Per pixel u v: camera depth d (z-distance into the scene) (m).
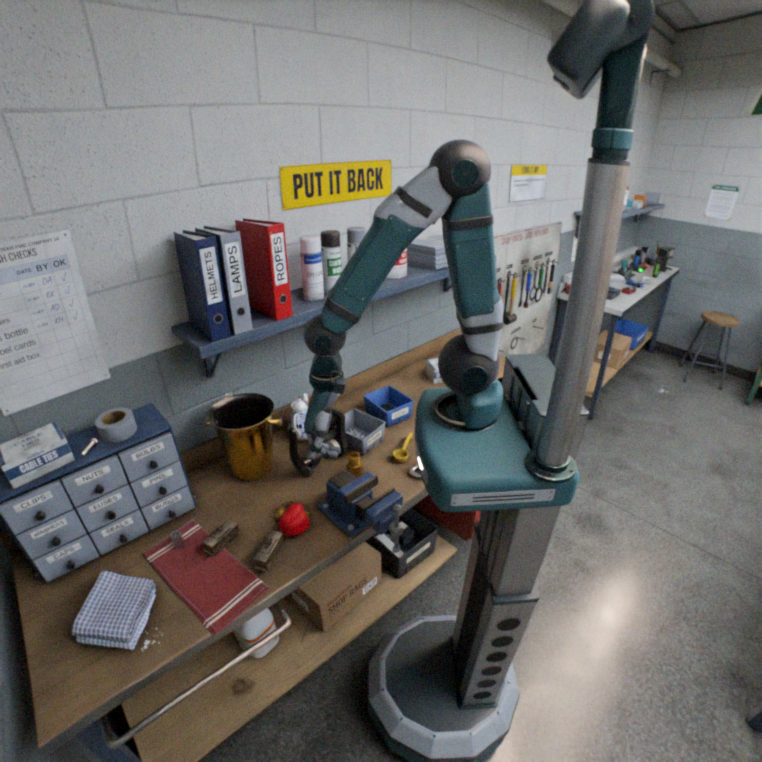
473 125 1.844
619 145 0.459
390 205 0.651
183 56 0.996
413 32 1.444
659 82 3.256
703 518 2.265
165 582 1.047
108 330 1.129
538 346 3.071
